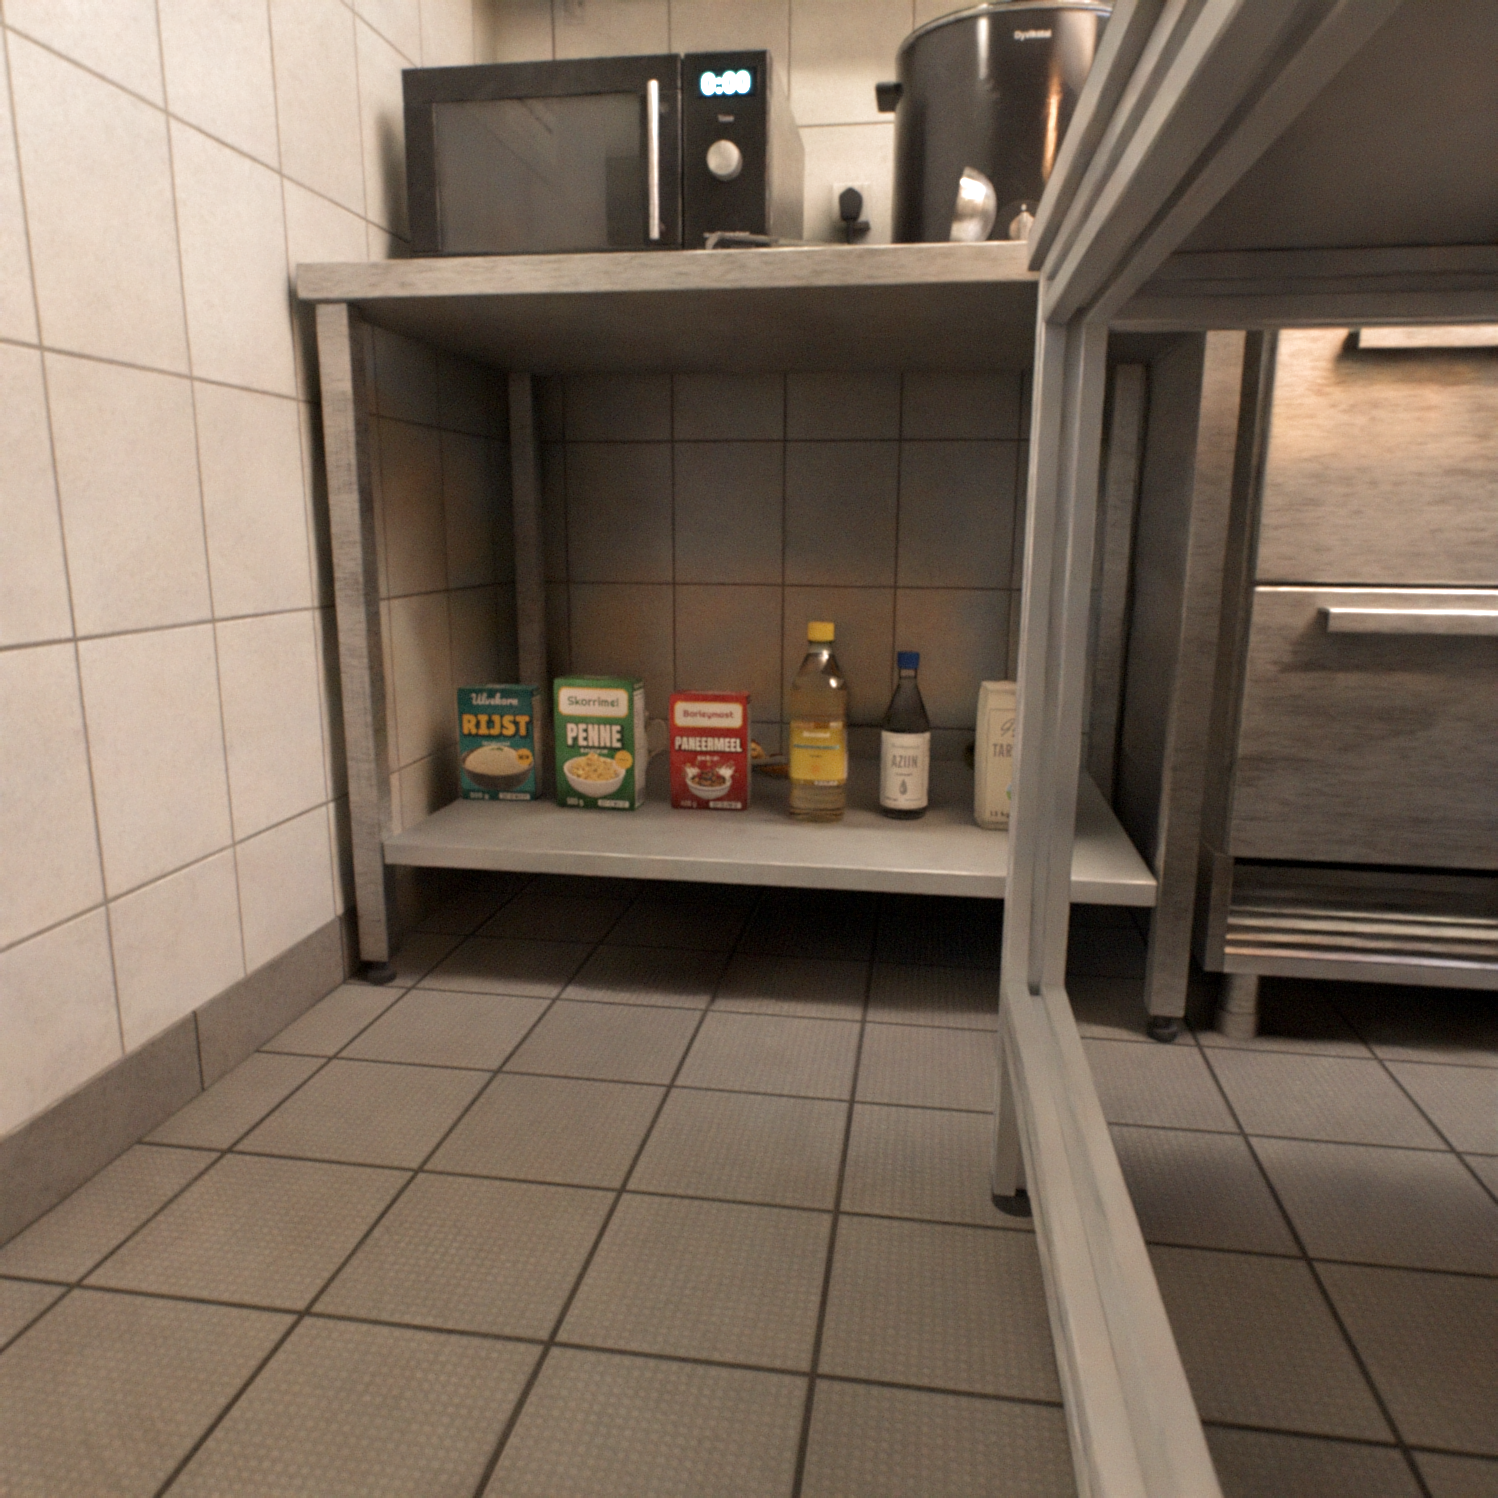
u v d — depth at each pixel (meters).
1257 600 1.206
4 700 0.935
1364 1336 0.857
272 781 1.324
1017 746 0.929
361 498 1.366
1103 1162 0.686
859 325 1.446
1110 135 0.556
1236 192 0.680
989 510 1.919
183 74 1.124
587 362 1.795
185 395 1.145
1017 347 1.615
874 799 1.693
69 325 0.989
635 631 2.058
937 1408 0.784
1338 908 1.296
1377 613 1.158
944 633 1.973
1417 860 1.234
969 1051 1.317
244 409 1.243
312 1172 1.063
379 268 1.279
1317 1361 0.831
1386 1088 1.237
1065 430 0.874
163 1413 0.775
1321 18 0.345
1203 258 0.826
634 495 2.008
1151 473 1.772
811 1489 0.718
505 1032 1.358
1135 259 0.647
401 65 1.568
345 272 1.286
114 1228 0.977
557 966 1.561
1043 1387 0.804
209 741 1.205
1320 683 1.213
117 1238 0.963
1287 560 1.193
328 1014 1.404
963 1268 0.932
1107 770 1.898
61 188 0.974
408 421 1.629
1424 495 1.160
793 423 1.941
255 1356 0.828
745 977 1.528
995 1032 1.367
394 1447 0.748
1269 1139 1.132
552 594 2.069
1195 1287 0.911
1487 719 1.194
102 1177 1.053
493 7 1.873
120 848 1.077
